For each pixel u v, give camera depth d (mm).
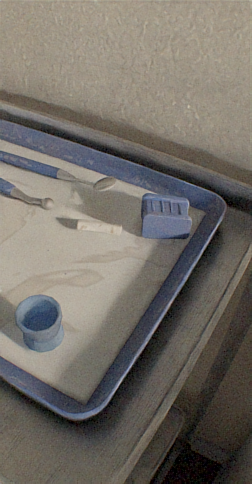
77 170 428
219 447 921
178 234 359
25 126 480
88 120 478
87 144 446
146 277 334
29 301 315
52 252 350
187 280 339
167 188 405
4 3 417
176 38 352
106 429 254
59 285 326
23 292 321
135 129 451
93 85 439
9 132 470
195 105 391
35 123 467
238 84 352
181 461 859
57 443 246
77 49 417
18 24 430
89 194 402
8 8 420
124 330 300
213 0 309
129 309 313
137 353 269
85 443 247
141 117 436
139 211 387
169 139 436
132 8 352
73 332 298
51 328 299
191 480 942
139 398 269
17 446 242
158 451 754
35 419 256
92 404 260
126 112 442
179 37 350
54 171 409
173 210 355
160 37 360
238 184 376
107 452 243
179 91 390
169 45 361
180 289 315
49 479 229
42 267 338
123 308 314
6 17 431
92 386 269
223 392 732
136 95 420
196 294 330
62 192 404
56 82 463
